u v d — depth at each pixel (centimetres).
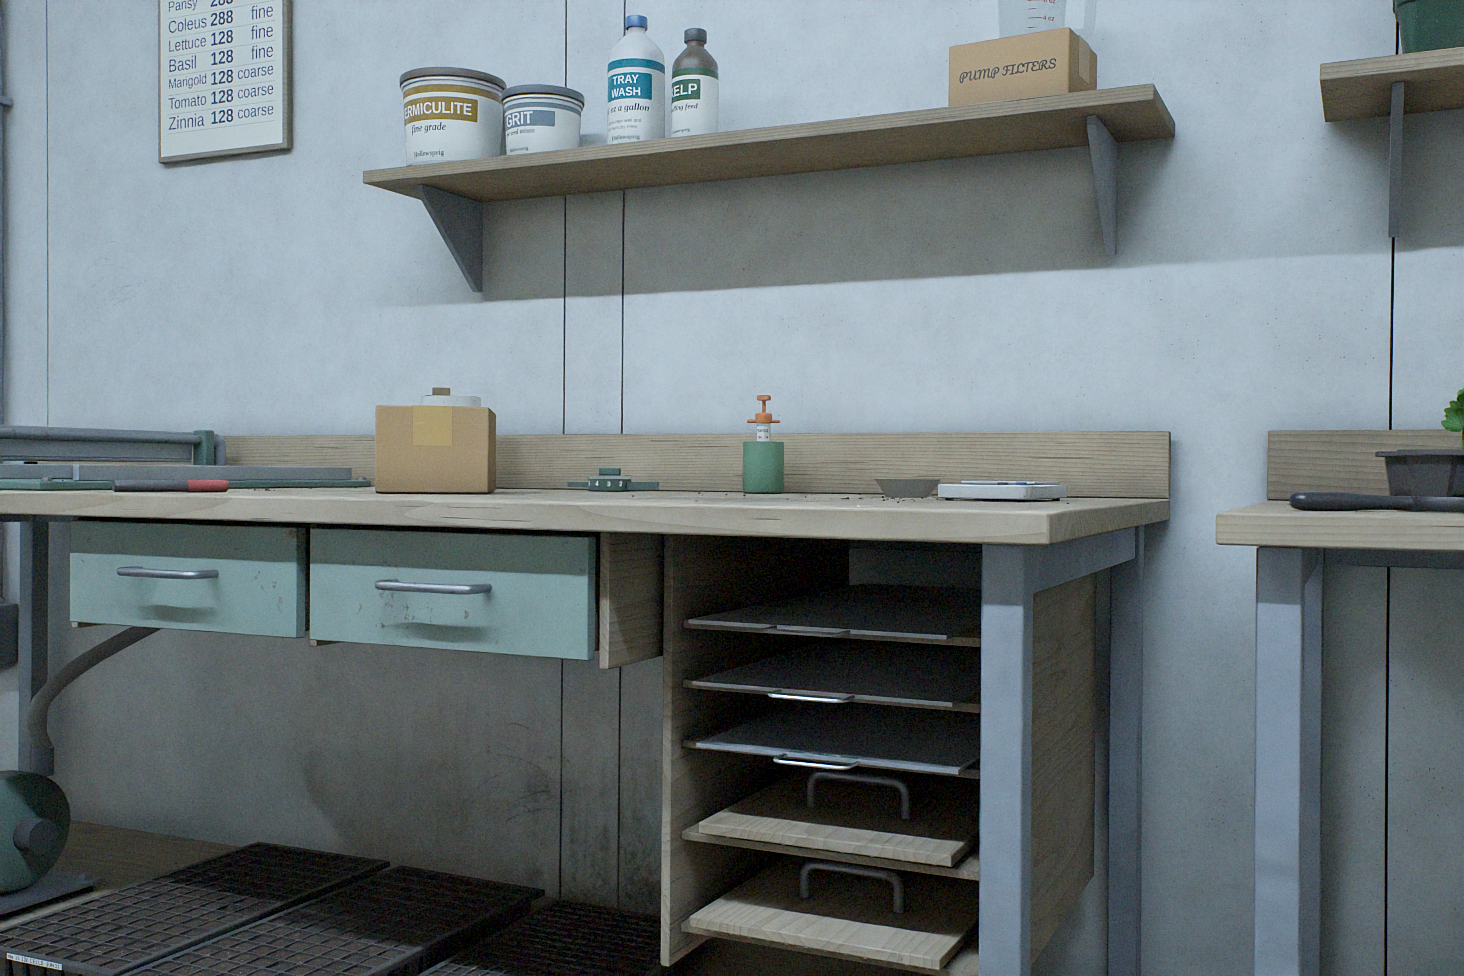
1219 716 179.1
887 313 198.3
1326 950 173.8
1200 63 179.7
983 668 119.0
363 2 239.2
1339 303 172.7
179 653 258.9
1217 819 179.2
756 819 144.8
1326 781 173.6
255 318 250.4
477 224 225.9
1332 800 173.4
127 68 263.8
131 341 263.9
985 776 119.0
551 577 137.3
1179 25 180.8
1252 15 177.0
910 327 196.8
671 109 197.5
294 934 187.6
